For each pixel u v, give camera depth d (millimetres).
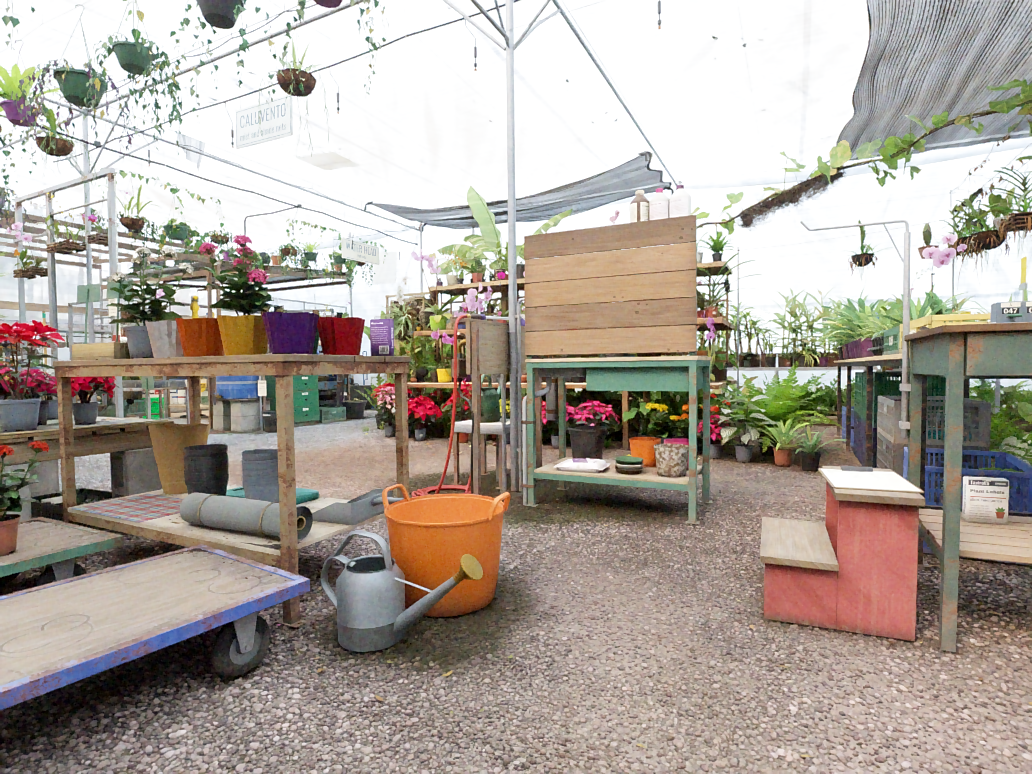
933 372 1594
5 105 3825
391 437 6205
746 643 1517
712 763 1056
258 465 1998
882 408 3198
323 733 1154
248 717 1206
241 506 1801
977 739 1096
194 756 1078
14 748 1102
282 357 1598
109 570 1534
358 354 1950
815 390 7120
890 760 1051
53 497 2938
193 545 1832
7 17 2421
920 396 1872
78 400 8874
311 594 1877
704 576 2010
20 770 1040
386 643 1501
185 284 10885
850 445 5064
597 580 1987
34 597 1355
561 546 2368
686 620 1662
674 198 2687
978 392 6291
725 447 5173
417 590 1686
